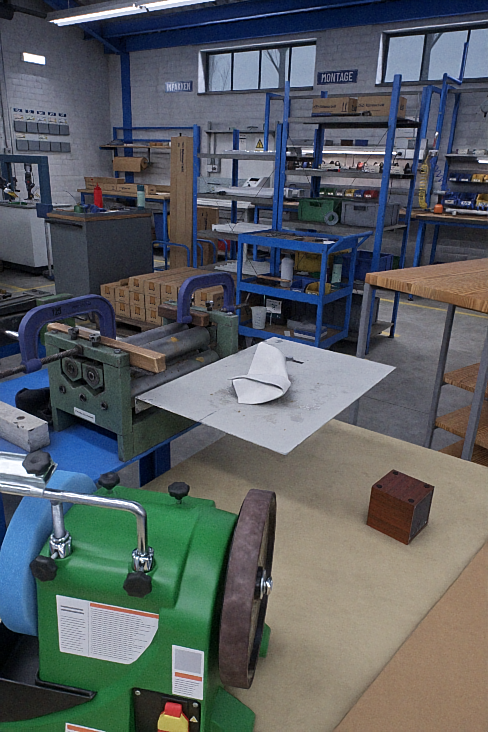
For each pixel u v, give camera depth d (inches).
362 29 236.14
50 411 45.95
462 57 214.52
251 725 25.42
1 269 254.46
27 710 24.49
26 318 34.54
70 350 38.12
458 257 238.70
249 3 245.24
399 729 26.00
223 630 21.44
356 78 242.96
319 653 30.45
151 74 307.68
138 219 184.51
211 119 292.68
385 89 237.30
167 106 307.14
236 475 47.50
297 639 31.30
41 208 229.05
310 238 149.79
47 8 285.64
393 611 33.53
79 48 306.39
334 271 146.60
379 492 40.00
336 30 242.60
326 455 51.33
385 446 53.40
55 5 271.70
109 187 312.36
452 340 177.05
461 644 30.80
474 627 31.98
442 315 207.17
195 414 36.41
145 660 23.01
